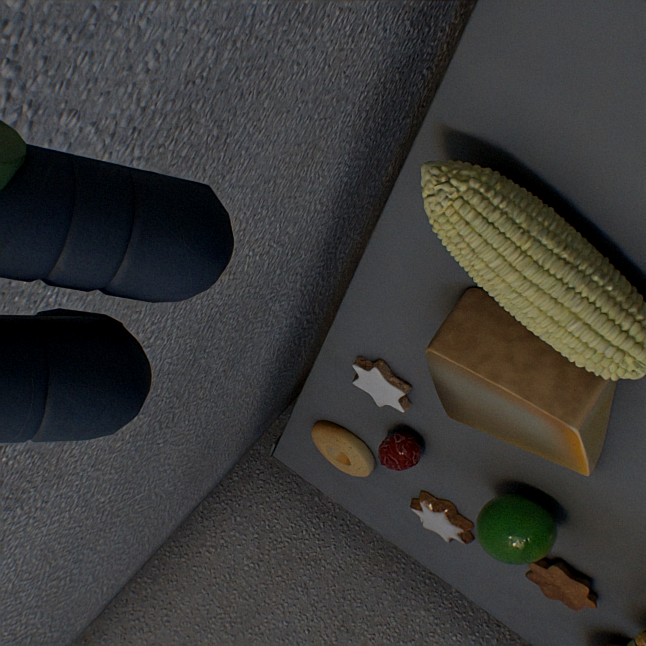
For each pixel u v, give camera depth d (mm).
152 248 115
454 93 586
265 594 1064
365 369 838
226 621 1047
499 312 680
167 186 117
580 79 530
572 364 661
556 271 578
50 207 109
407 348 798
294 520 1101
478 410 736
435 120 609
